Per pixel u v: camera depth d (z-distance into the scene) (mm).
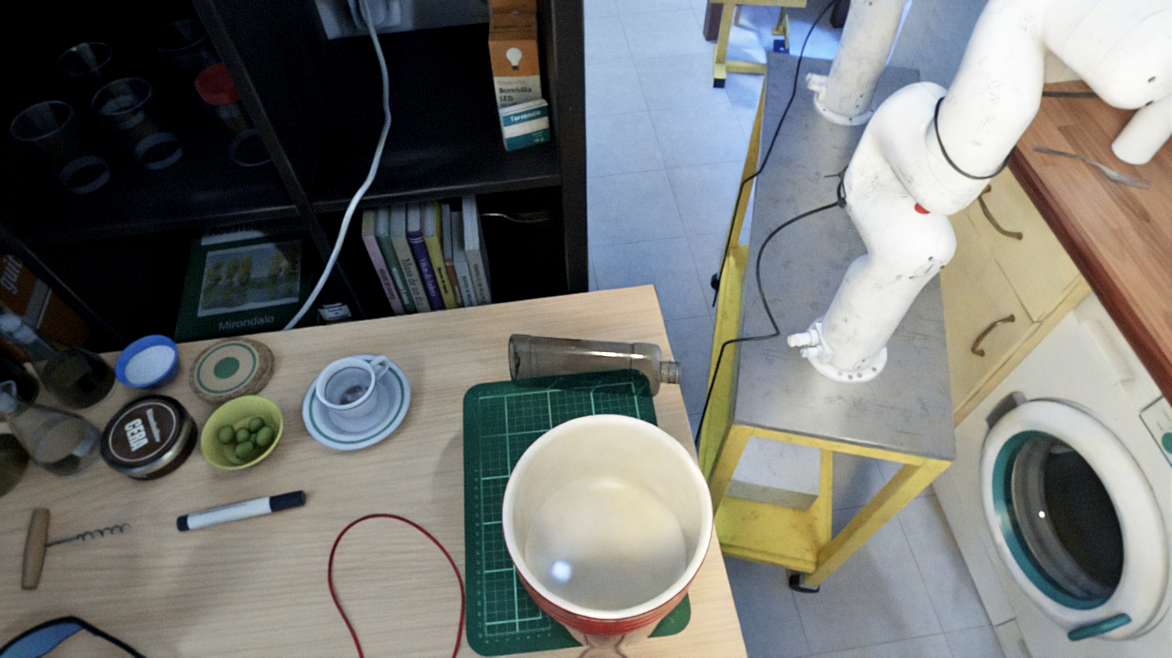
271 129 757
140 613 678
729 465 1153
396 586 689
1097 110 1292
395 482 750
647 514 711
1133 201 1161
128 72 1018
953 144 704
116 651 658
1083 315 1219
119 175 895
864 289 903
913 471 1047
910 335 1094
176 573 699
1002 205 1328
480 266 1060
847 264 1175
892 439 996
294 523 726
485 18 1074
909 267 824
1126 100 588
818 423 1012
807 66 1477
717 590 681
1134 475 1128
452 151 906
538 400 798
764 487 1508
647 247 2299
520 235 1275
